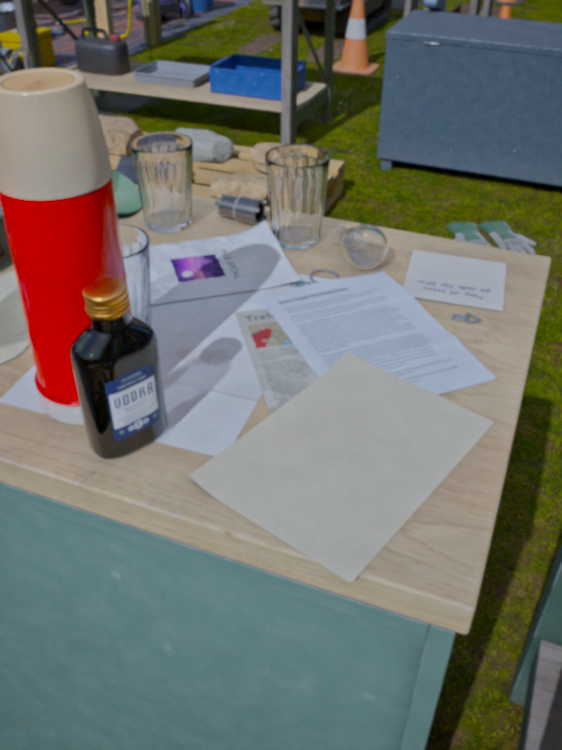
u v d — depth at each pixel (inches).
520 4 261.20
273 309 29.52
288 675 24.34
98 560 24.74
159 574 23.80
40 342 22.45
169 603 24.58
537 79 114.36
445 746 50.03
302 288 30.81
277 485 21.79
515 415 24.47
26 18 140.81
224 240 34.25
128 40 212.49
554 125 117.22
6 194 19.71
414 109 124.18
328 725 25.23
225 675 25.92
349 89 173.43
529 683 47.62
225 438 23.45
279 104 137.06
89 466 22.41
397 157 130.00
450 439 23.45
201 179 114.88
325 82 147.52
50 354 22.53
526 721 44.32
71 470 22.26
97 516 22.40
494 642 56.54
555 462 72.46
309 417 24.24
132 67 157.75
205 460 22.66
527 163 122.16
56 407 23.69
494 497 21.48
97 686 30.52
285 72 127.12
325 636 22.28
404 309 29.62
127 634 26.92
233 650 24.74
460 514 20.95
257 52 200.92
